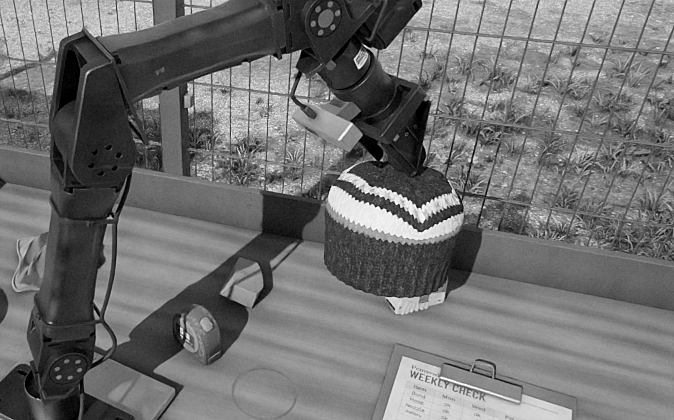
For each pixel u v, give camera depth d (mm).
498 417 811
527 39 1363
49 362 711
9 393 825
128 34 606
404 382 857
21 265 1040
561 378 866
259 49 630
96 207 639
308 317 964
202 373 879
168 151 1791
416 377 864
